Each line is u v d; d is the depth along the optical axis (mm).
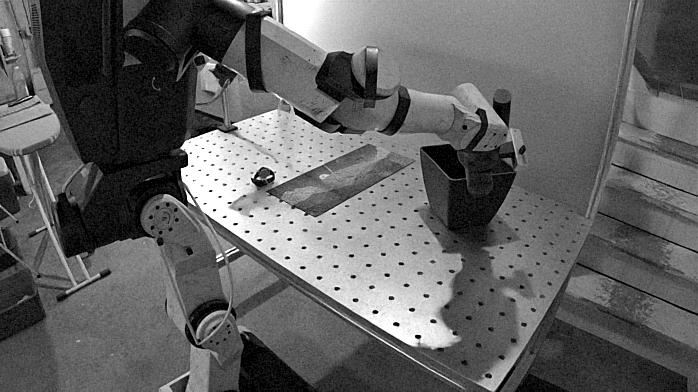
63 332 1666
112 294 1932
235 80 2361
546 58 1027
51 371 1459
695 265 1465
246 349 1430
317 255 967
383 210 1133
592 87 965
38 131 1547
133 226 749
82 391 1399
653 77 2274
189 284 908
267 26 516
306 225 1073
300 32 1625
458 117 660
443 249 982
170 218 777
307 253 973
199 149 1498
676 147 1675
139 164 715
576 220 1078
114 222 721
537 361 1581
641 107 1845
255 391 1320
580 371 1500
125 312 1830
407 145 1491
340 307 841
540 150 1150
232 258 1912
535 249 971
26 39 5101
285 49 520
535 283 865
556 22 961
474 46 1165
